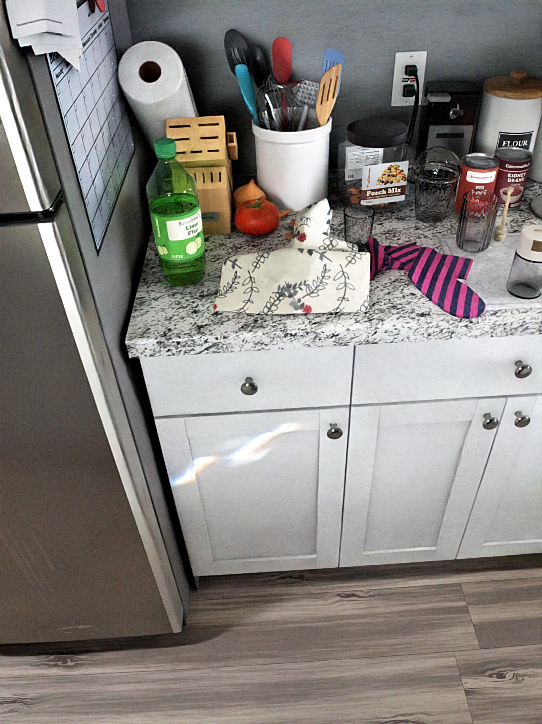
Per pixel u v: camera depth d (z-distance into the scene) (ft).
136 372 3.484
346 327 3.063
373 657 4.623
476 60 4.166
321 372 3.399
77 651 4.741
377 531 4.564
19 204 2.134
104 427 2.957
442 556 4.813
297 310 3.139
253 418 3.624
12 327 2.511
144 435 3.601
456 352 3.347
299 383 3.448
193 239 3.226
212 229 3.873
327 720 4.283
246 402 3.530
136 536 3.604
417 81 3.989
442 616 4.857
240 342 3.080
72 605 4.110
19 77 1.938
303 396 3.519
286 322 3.111
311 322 3.102
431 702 4.348
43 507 3.347
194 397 3.482
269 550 4.669
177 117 3.653
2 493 3.242
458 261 3.478
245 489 4.131
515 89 3.868
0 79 1.852
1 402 2.791
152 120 3.600
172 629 4.456
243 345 3.094
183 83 3.438
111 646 4.765
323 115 3.766
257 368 3.355
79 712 4.381
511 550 4.810
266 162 3.949
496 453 3.965
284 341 3.089
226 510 4.285
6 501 3.291
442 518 4.492
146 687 4.509
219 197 3.727
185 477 3.971
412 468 4.067
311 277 3.114
